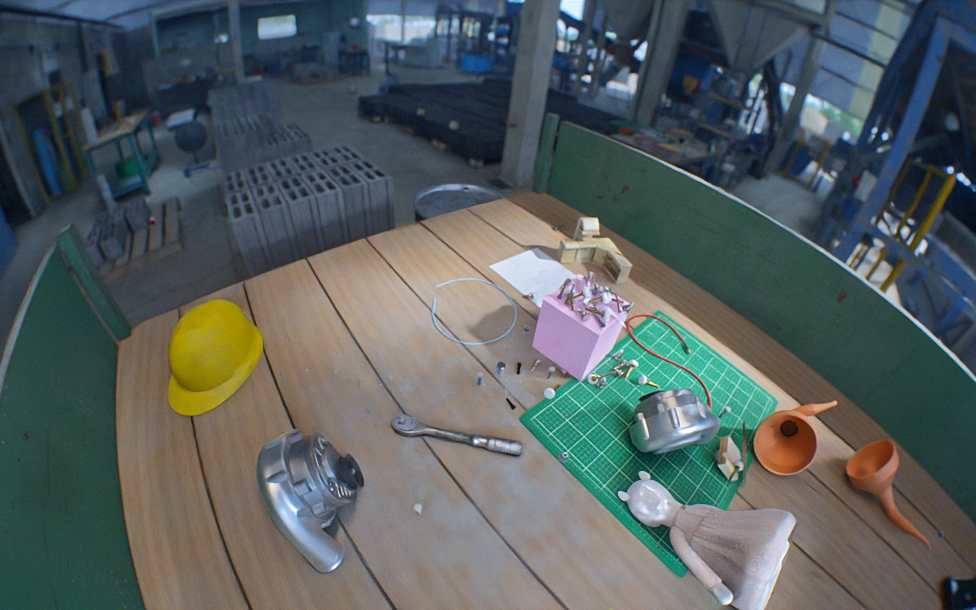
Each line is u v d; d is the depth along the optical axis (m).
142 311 1.804
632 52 7.818
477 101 5.742
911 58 1.526
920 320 3.031
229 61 6.617
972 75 0.781
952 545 0.385
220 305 0.672
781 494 0.601
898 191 2.456
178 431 0.562
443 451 0.644
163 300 1.909
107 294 0.618
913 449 0.641
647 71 7.090
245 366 0.692
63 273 0.470
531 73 2.925
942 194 1.268
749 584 0.334
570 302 0.752
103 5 5.362
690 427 0.554
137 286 1.965
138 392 0.597
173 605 0.326
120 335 0.677
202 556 0.407
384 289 0.968
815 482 0.617
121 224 2.133
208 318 0.633
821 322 0.853
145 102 8.867
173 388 0.614
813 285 0.844
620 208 1.313
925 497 0.529
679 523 0.480
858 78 7.750
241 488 0.517
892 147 1.411
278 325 0.820
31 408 0.265
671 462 0.658
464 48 13.161
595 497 0.601
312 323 0.841
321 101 6.612
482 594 0.460
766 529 0.354
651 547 0.526
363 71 10.910
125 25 6.538
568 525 0.558
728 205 0.981
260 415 0.634
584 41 8.648
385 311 0.905
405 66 12.521
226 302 0.695
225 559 0.417
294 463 0.444
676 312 1.039
